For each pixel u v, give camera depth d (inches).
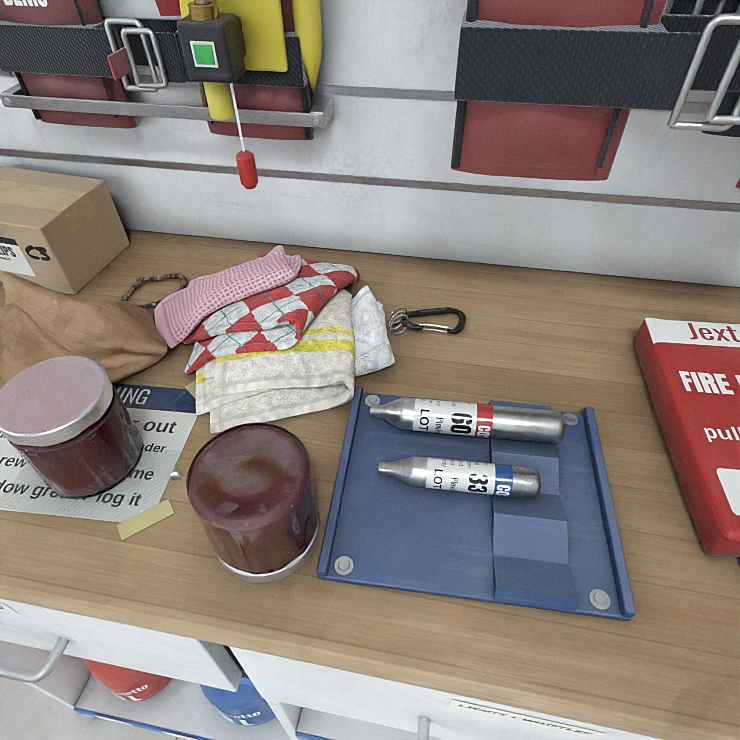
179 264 27.61
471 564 15.97
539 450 18.44
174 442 19.59
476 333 23.51
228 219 28.18
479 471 17.05
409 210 25.77
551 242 25.55
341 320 21.10
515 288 25.73
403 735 29.20
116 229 27.76
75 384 16.74
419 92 21.82
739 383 19.10
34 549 16.79
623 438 19.41
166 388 21.48
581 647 14.55
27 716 43.97
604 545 16.32
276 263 23.66
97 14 21.22
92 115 23.89
